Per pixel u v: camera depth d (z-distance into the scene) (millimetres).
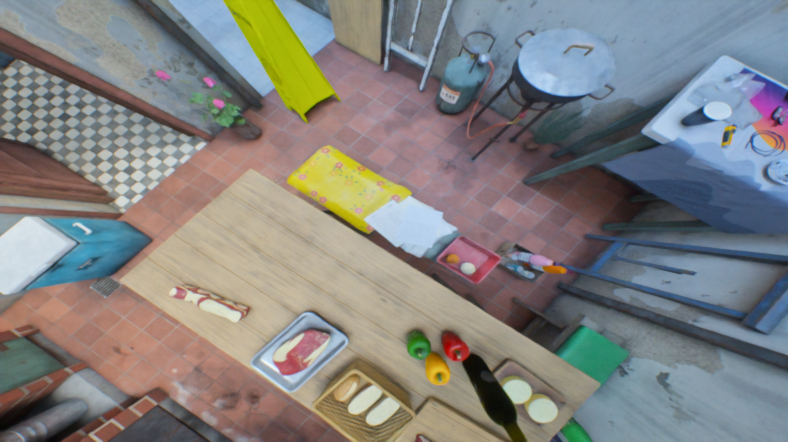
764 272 763
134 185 1418
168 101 1114
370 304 619
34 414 1224
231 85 1223
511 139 1441
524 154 1438
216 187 1417
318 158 960
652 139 716
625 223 1263
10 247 1004
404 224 933
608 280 1063
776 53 644
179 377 1299
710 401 635
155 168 1430
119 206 1404
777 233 738
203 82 1161
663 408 690
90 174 1426
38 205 1079
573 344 848
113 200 1406
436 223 922
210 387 1293
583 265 1365
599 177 1422
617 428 729
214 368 1304
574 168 1036
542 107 1238
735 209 743
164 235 1385
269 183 655
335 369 602
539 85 744
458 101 1275
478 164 1431
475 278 874
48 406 1228
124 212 1400
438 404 573
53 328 1328
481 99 1435
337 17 1330
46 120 1464
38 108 1473
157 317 1334
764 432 541
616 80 925
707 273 882
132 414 1127
